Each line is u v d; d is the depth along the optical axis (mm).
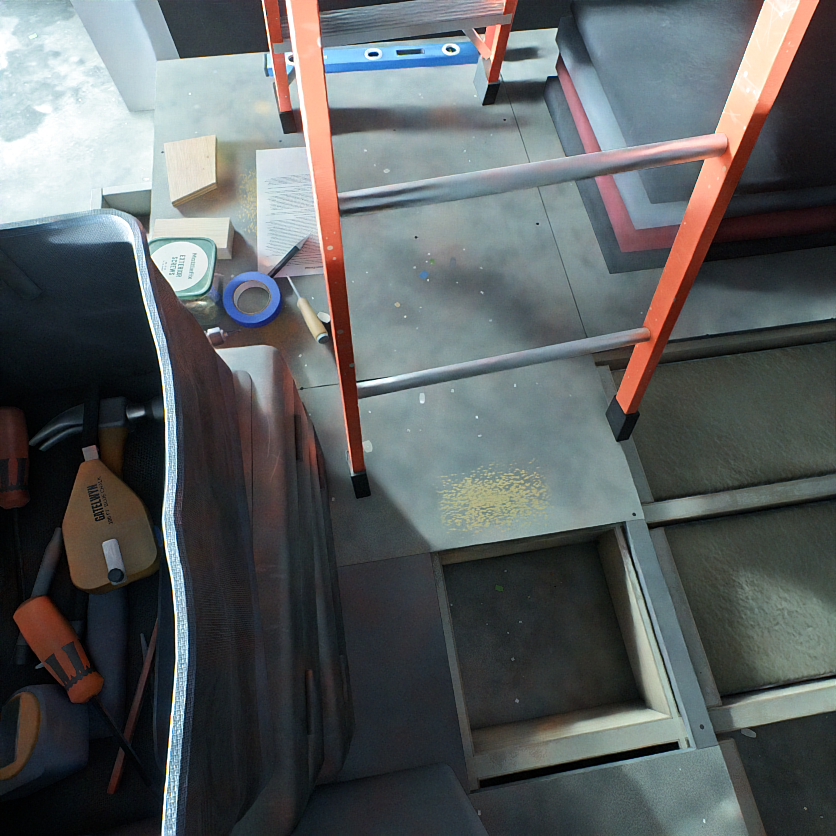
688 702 860
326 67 1406
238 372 581
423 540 951
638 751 1004
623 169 570
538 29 1511
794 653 942
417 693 857
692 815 801
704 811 803
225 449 469
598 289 1168
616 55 1052
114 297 456
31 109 1626
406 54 1438
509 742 873
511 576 1123
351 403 765
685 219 677
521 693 1038
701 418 1114
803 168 944
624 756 1001
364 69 1424
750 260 1208
